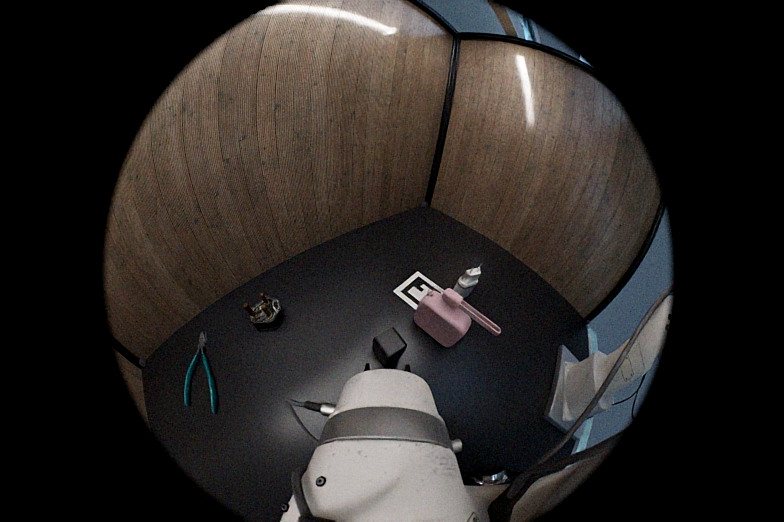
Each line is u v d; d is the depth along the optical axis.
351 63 0.128
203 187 0.114
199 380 0.101
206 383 0.106
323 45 0.072
